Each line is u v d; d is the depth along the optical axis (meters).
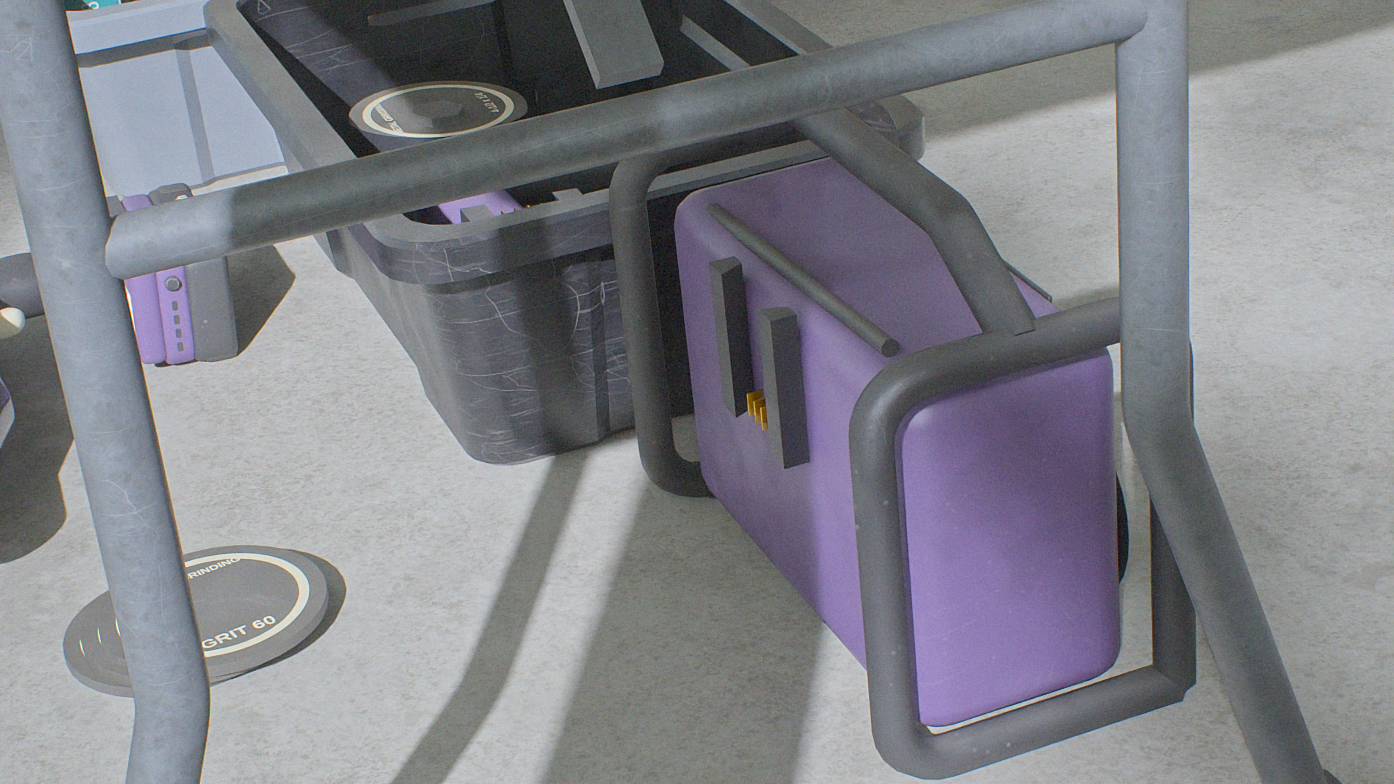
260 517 1.408
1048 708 1.154
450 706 1.231
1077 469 1.117
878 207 1.250
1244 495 1.334
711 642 1.259
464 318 1.366
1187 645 1.160
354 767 1.194
